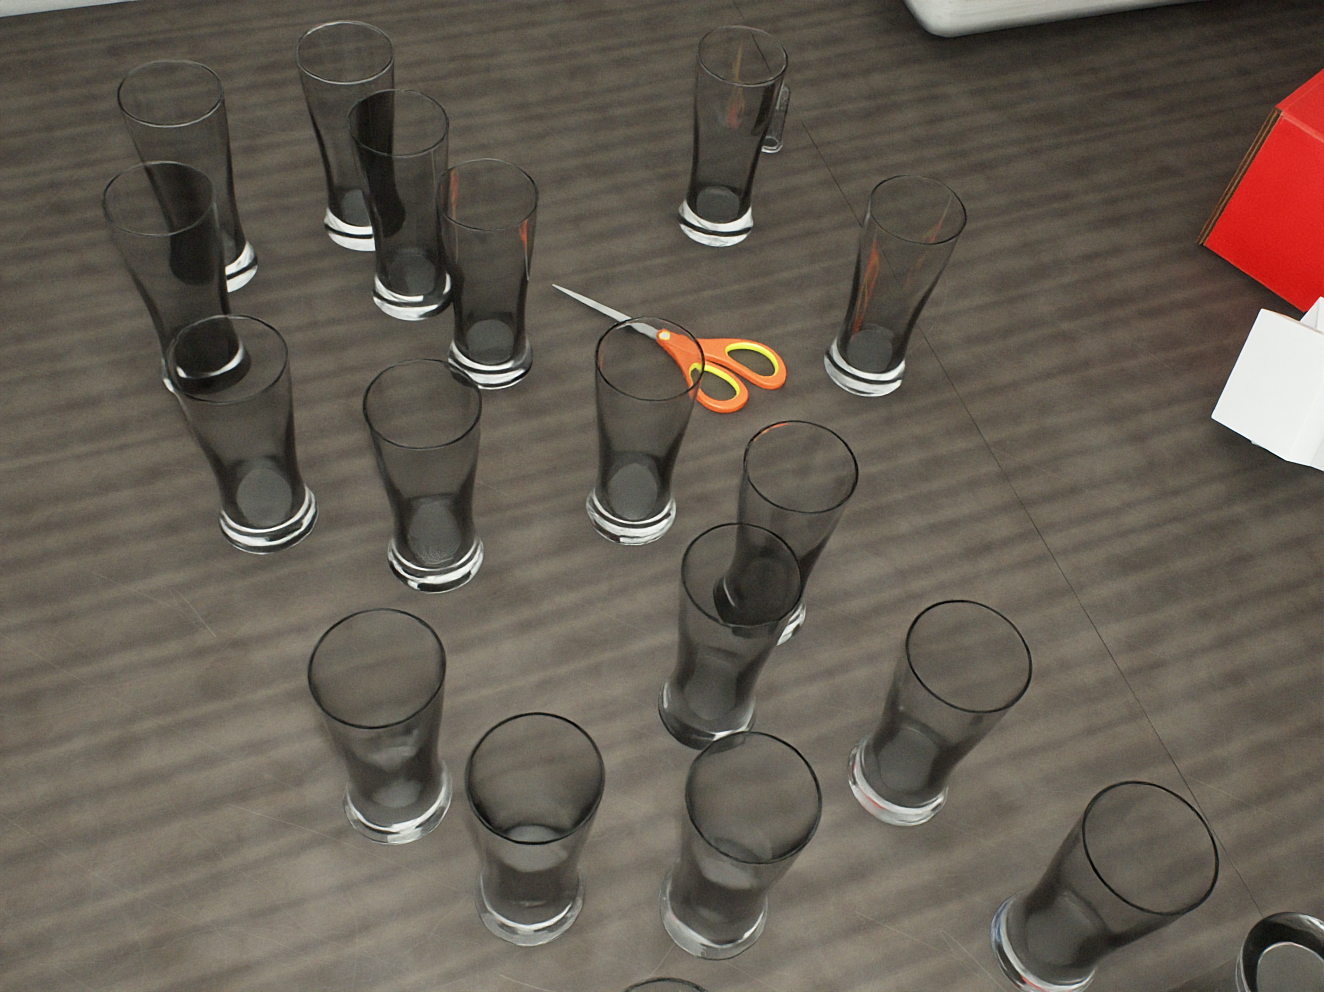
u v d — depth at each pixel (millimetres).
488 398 994
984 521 973
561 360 1022
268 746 823
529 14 1259
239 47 1191
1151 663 918
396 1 1250
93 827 784
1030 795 853
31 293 1008
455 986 753
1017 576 948
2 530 891
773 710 869
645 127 1185
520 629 885
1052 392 1052
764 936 785
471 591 898
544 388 1005
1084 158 1218
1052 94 1267
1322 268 1085
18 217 1051
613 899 789
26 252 1031
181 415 958
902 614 921
